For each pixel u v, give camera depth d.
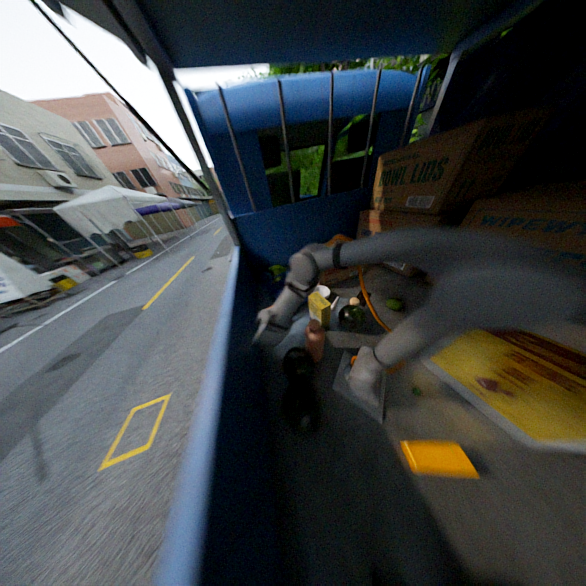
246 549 0.164
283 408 0.339
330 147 0.790
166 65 0.449
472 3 0.512
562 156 0.530
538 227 0.392
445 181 0.537
